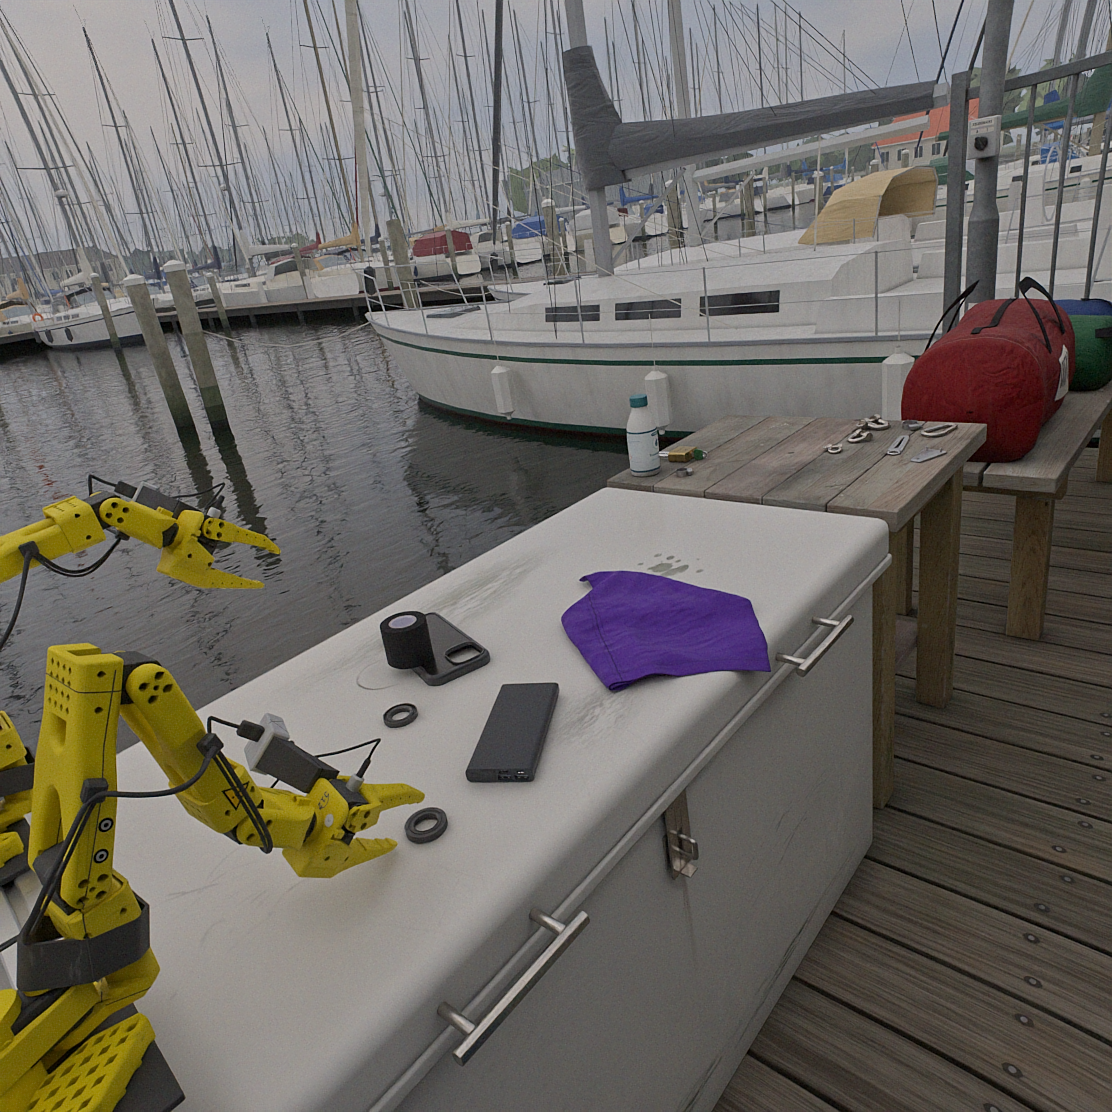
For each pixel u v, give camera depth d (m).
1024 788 1.463
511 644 0.991
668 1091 0.922
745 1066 1.077
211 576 0.779
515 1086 0.692
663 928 0.855
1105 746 1.532
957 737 1.617
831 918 1.271
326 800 0.612
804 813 1.124
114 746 0.463
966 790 1.480
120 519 0.707
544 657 0.949
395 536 6.370
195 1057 0.536
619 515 1.355
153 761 0.872
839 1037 1.095
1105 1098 0.999
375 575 5.669
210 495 8.388
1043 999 1.105
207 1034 0.551
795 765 1.073
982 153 2.690
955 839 1.379
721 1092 1.041
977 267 2.856
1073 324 2.108
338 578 5.721
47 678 0.470
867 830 1.360
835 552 1.098
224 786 0.520
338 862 0.614
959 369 1.700
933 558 1.592
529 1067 0.703
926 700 1.722
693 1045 0.955
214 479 9.011
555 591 1.113
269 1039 0.540
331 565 5.983
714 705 0.840
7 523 8.572
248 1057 0.530
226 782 0.521
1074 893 1.248
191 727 0.492
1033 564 1.824
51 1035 0.462
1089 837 1.341
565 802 0.710
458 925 0.605
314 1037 0.536
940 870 1.324
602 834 0.710
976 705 1.701
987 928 1.213
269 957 0.603
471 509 6.717
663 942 0.859
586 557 1.209
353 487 7.881
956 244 2.976
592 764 0.753
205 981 0.592
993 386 1.671
